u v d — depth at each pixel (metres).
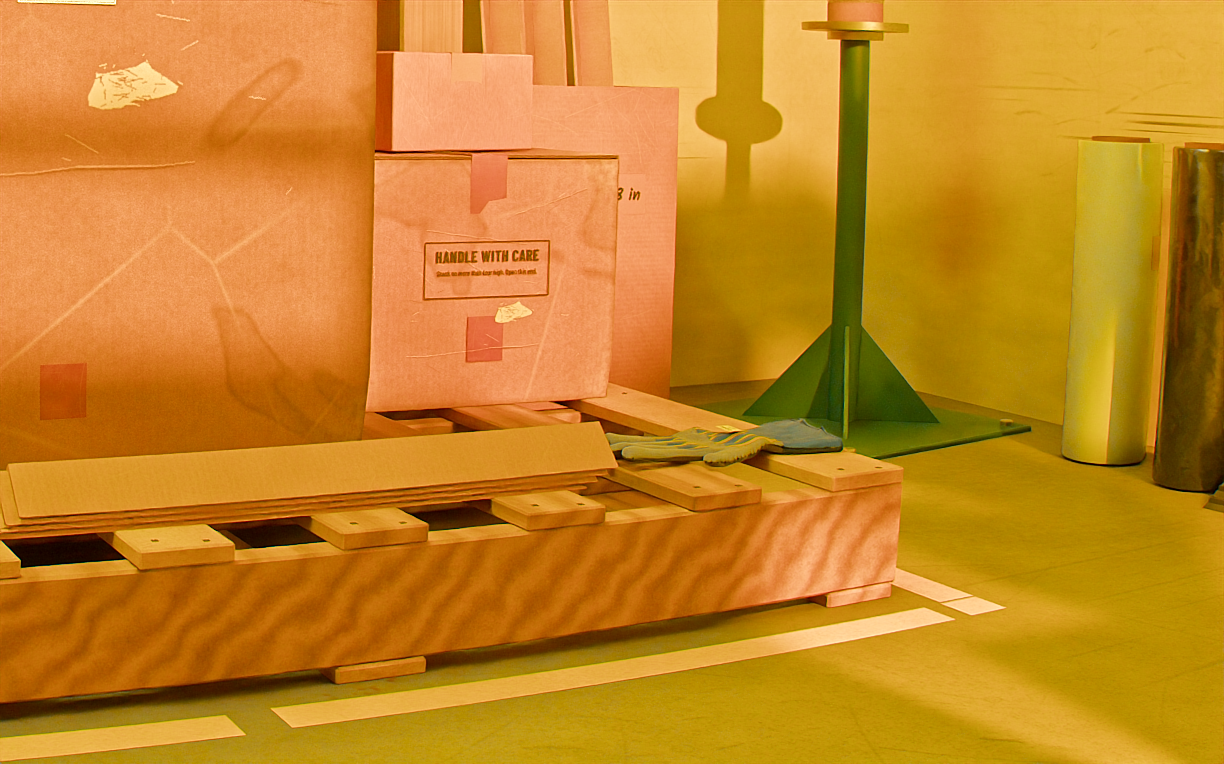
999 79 2.844
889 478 1.798
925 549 1.991
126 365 1.803
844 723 1.441
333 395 1.896
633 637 1.701
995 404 2.849
